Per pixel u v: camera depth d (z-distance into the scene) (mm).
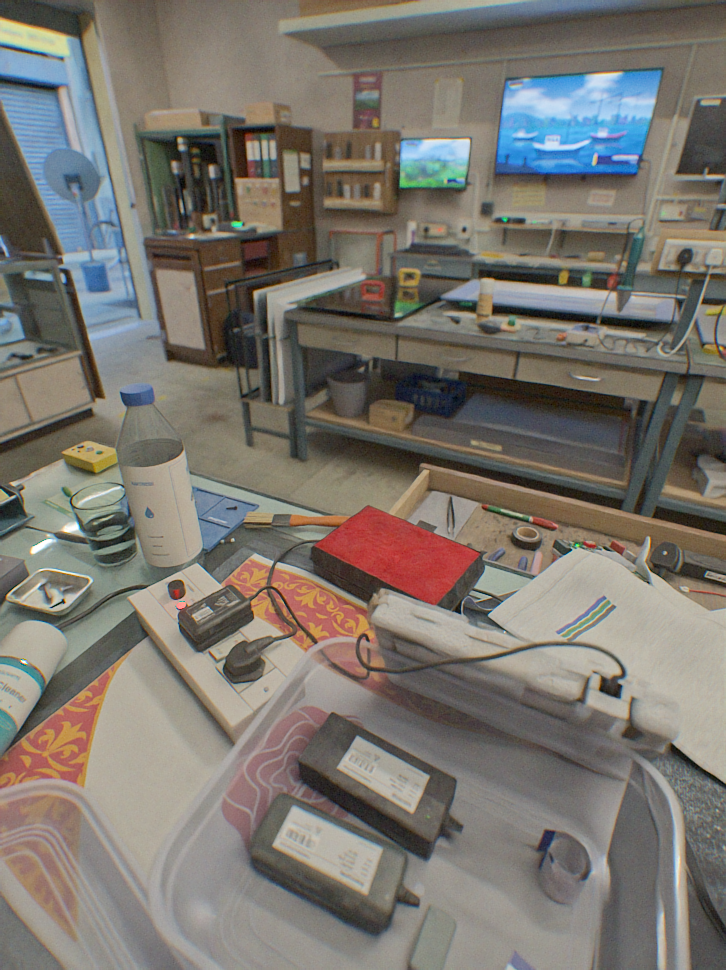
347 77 4019
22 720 484
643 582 652
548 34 3357
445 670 448
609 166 3406
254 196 4292
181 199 4713
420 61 3749
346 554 664
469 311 2278
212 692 488
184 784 454
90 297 6347
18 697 481
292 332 2318
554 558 862
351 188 4250
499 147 3641
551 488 2453
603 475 2023
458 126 3827
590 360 1774
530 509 989
